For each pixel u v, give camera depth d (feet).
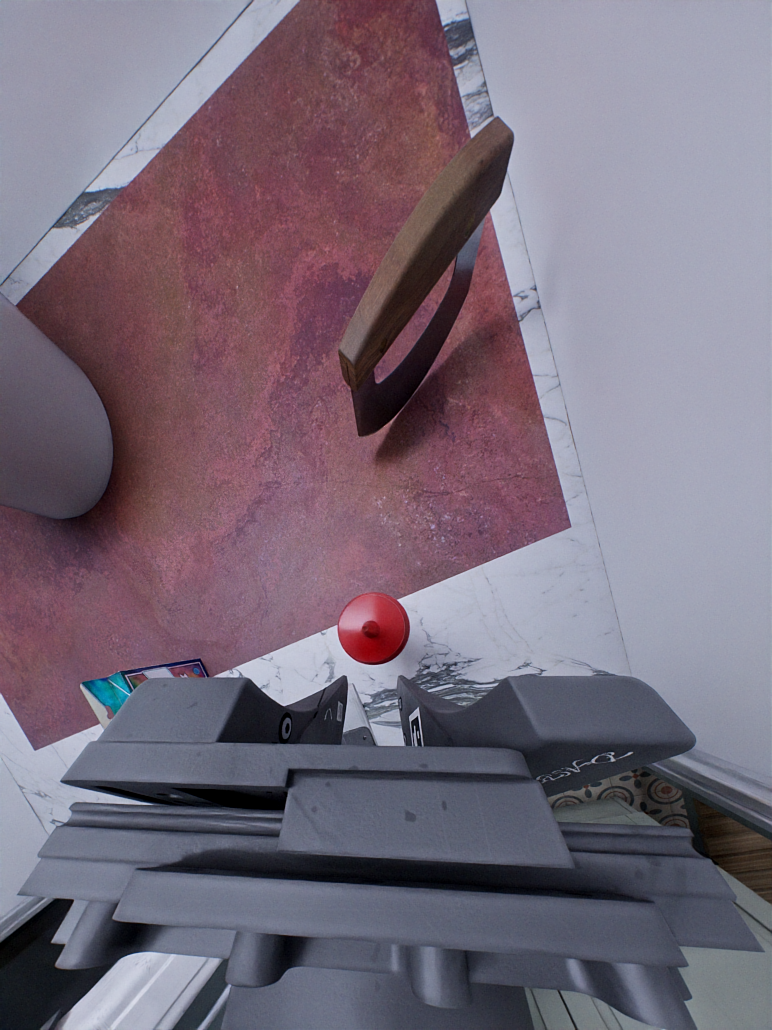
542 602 0.973
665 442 0.633
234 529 1.112
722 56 0.401
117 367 1.059
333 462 0.995
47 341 0.922
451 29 0.727
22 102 0.795
